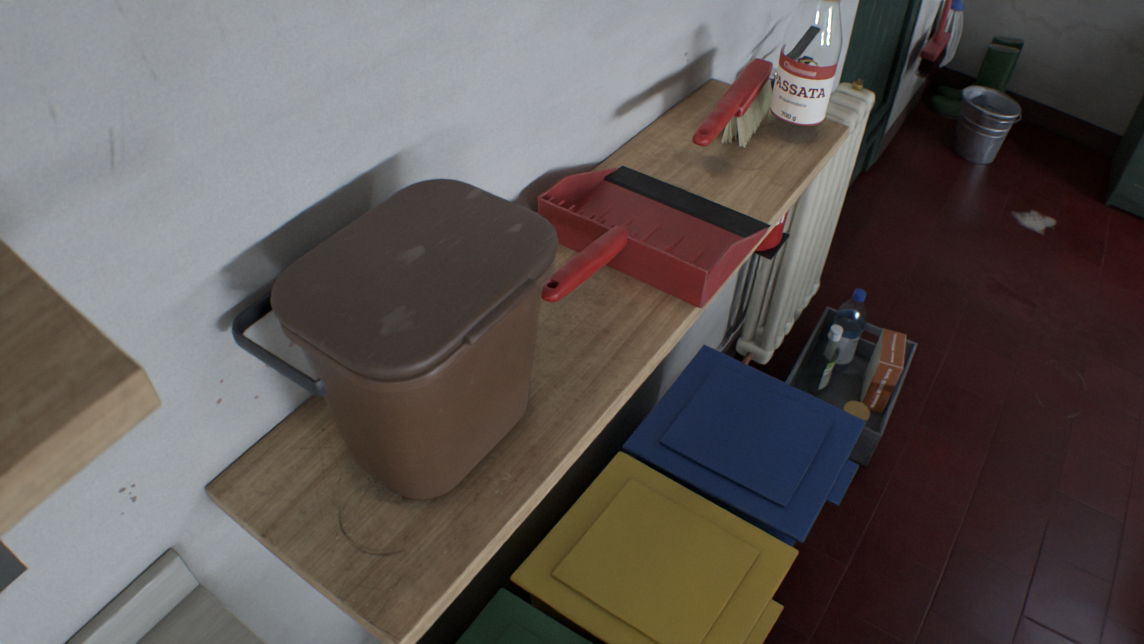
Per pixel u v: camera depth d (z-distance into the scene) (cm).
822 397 198.5
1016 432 192.0
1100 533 169.4
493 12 65.6
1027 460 185.4
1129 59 274.4
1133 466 184.0
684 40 100.1
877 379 187.9
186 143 45.7
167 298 49.5
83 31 36.5
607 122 92.2
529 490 61.4
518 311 55.1
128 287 46.4
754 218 88.1
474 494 60.9
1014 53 280.4
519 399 63.5
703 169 94.9
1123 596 156.9
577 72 81.6
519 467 62.9
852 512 174.2
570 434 65.5
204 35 43.3
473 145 72.0
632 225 85.6
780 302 172.4
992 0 295.3
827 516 173.4
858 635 152.4
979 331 219.0
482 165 74.7
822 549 167.2
